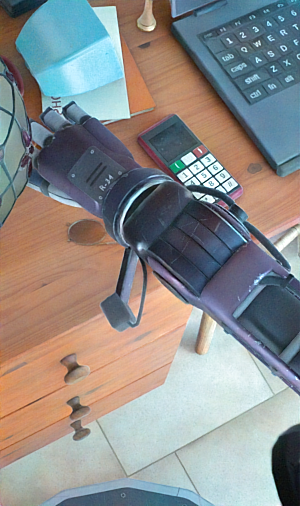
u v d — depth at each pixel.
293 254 1.640
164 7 0.931
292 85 0.878
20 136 0.578
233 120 0.875
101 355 1.009
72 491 1.186
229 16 0.910
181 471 1.451
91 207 0.623
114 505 1.182
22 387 0.946
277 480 0.228
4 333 0.762
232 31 0.901
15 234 0.802
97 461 1.447
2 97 0.556
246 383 1.526
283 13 0.917
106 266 0.797
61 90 0.836
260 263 0.539
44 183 0.654
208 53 0.886
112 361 1.077
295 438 0.208
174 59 0.901
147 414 1.489
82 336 0.886
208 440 1.478
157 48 0.906
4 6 0.899
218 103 0.882
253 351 0.569
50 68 0.791
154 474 1.446
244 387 1.523
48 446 1.450
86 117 0.642
